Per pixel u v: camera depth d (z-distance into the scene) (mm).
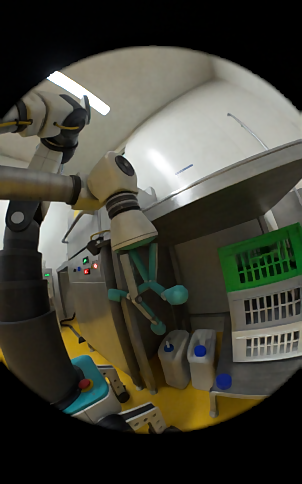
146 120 1428
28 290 150
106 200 176
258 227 629
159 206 311
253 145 600
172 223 385
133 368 346
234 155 712
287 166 129
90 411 77
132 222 159
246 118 585
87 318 567
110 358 419
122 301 417
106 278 440
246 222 684
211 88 733
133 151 1525
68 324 1112
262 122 502
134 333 379
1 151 762
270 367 147
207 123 833
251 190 230
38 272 198
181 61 503
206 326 767
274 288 228
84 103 389
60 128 170
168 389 310
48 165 218
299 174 147
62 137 209
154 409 130
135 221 161
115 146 1852
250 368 187
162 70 640
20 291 134
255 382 130
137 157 1447
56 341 158
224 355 300
